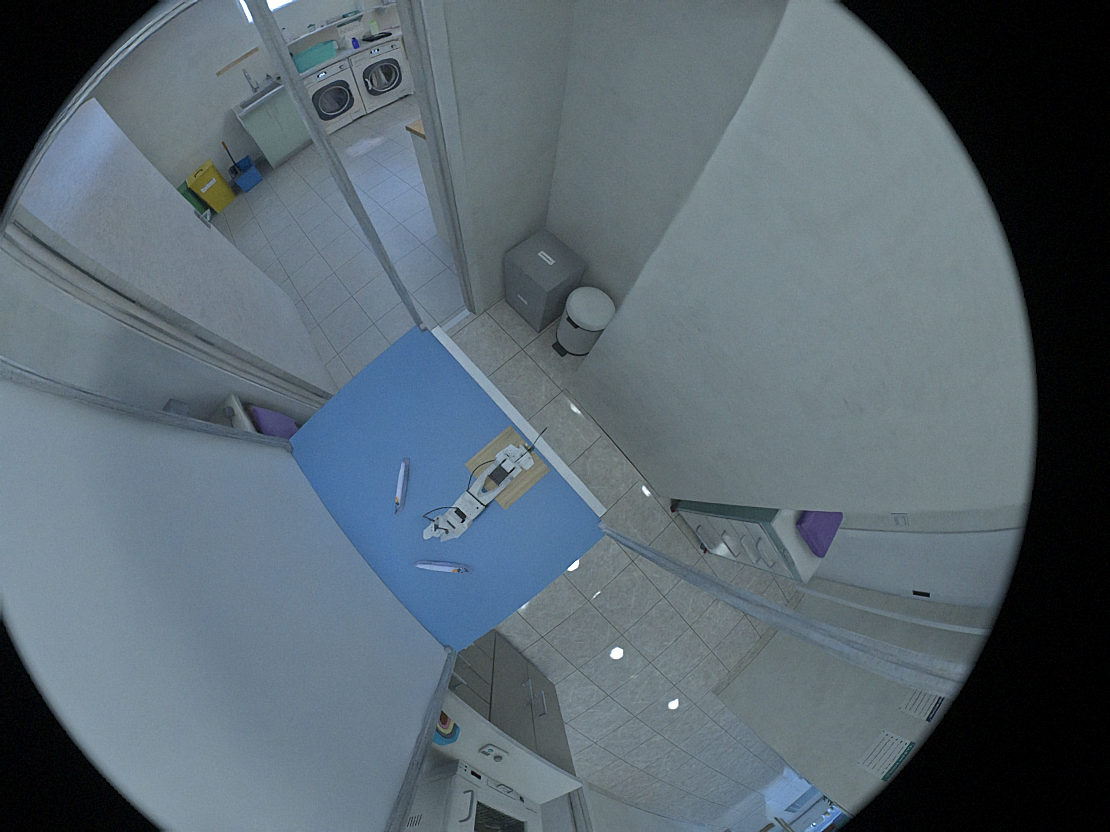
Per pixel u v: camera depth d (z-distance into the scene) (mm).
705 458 966
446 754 666
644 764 1264
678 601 1540
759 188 296
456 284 1922
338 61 1582
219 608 315
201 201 2057
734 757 1167
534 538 848
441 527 715
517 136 864
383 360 950
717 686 1375
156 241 551
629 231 1115
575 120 841
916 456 232
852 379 335
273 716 240
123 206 364
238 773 114
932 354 155
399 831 162
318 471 891
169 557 286
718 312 553
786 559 795
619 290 1458
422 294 1915
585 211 1222
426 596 820
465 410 916
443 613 810
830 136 137
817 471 517
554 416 1758
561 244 1448
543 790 616
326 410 925
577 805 994
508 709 883
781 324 429
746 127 234
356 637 548
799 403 486
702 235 457
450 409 918
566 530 850
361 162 2222
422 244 1992
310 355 1667
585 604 1563
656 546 1611
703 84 414
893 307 199
